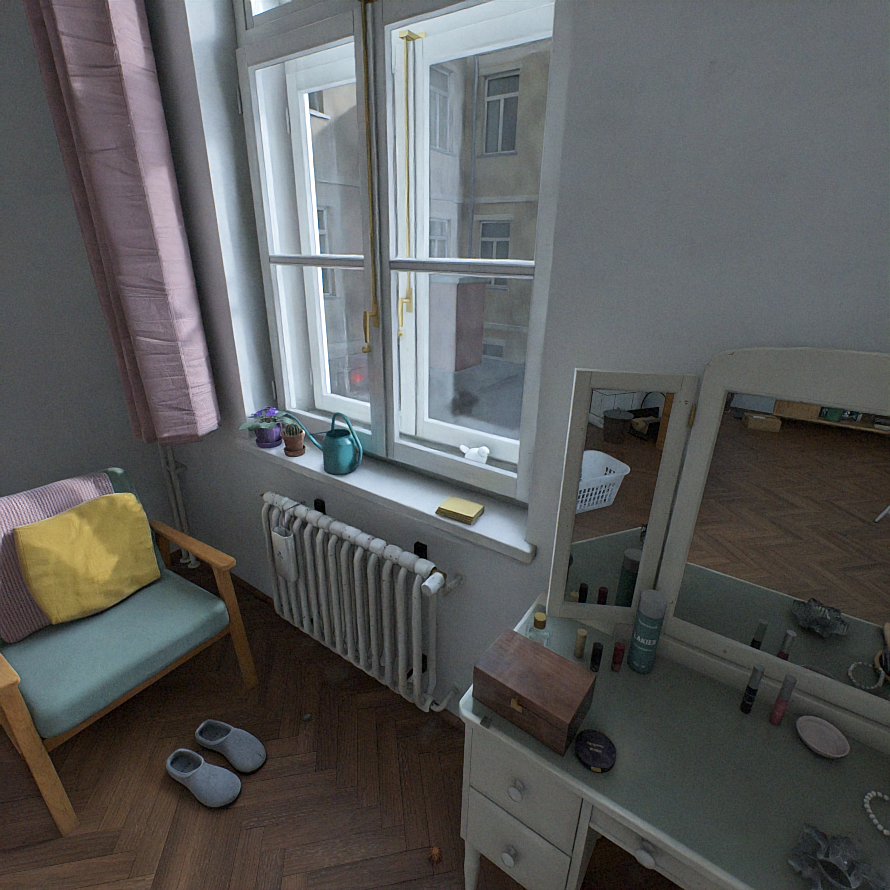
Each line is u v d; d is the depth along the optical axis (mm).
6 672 1210
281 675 1893
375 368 1571
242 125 1643
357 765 1581
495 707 927
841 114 717
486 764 971
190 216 1726
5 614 1521
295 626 1933
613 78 868
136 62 1437
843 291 775
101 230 1504
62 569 1555
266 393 1966
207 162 1583
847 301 776
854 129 714
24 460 1953
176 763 1551
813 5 700
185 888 1262
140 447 2317
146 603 1671
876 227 731
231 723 1699
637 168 888
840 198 745
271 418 1896
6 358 1836
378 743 1641
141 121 1473
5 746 1606
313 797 1476
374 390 1623
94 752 1593
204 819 1414
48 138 1794
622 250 944
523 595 1358
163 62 1560
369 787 1506
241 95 1569
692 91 809
